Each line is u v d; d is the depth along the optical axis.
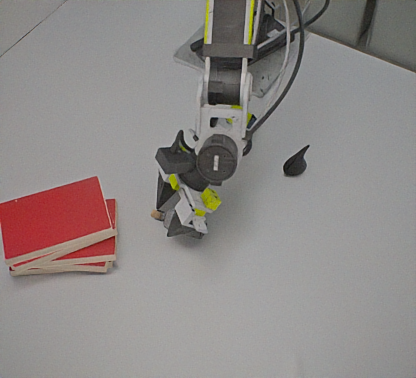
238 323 0.924
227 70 0.878
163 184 1.001
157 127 1.164
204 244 1.008
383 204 1.045
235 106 0.935
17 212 0.961
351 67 1.246
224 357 0.894
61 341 0.916
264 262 0.985
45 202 0.970
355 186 1.069
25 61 1.285
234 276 0.972
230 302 0.945
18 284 0.974
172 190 1.017
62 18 1.366
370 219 1.028
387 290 0.949
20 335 0.923
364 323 0.918
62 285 0.971
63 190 0.982
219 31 0.864
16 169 1.114
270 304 0.941
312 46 1.287
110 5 1.388
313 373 0.876
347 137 1.136
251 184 1.078
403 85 1.211
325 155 1.112
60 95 1.223
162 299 0.951
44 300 0.956
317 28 2.519
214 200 0.919
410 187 1.064
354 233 1.012
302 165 1.067
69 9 1.384
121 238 1.020
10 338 0.921
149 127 1.165
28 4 1.301
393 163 1.096
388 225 1.019
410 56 2.351
